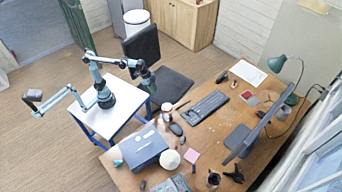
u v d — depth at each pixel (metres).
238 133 1.236
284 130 1.264
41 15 3.917
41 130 2.059
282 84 1.549
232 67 1.663
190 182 1.046
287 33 1.475
